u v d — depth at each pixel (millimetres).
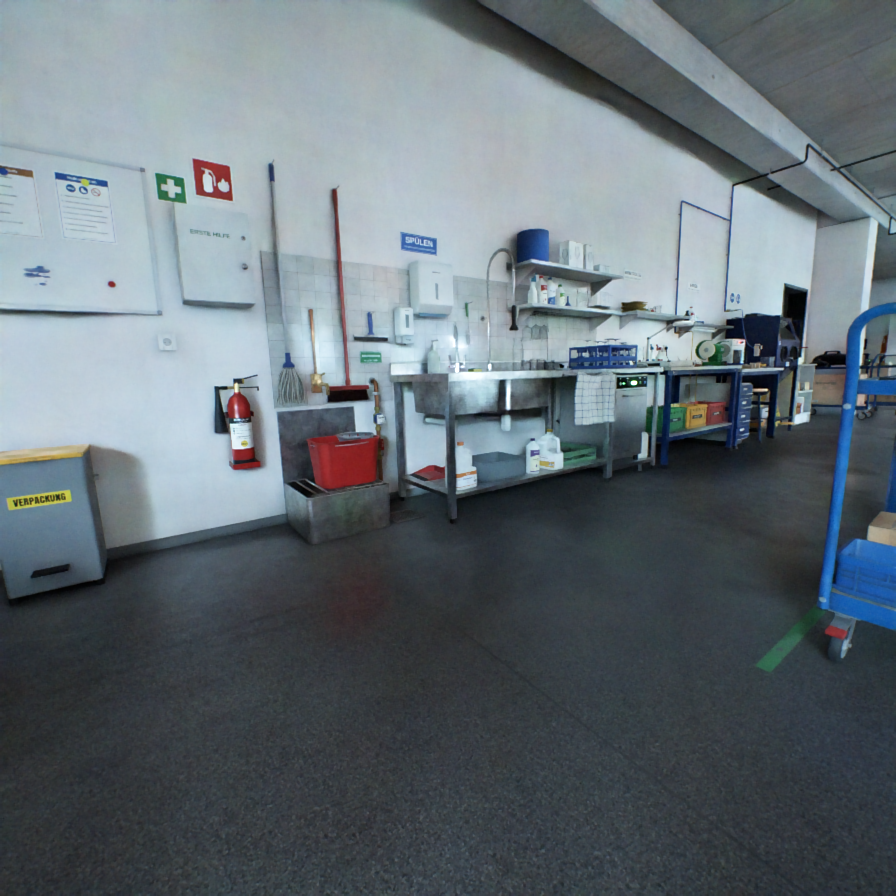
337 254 2656
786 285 6825
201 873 775
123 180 2040
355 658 1375
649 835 820
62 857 803
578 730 1072
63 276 1959
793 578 1799
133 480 2217
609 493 3132
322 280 2644
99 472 2132
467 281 3265
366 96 2668
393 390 3022
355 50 2595
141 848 819
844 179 5826
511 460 2913
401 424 3015
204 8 2144
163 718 1144
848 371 1145
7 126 1804
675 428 4005
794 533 2280
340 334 2750
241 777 967
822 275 7335
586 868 768
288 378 2522
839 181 5717
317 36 2464
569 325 3979
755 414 5685
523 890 738
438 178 3027
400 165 2852
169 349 2199
